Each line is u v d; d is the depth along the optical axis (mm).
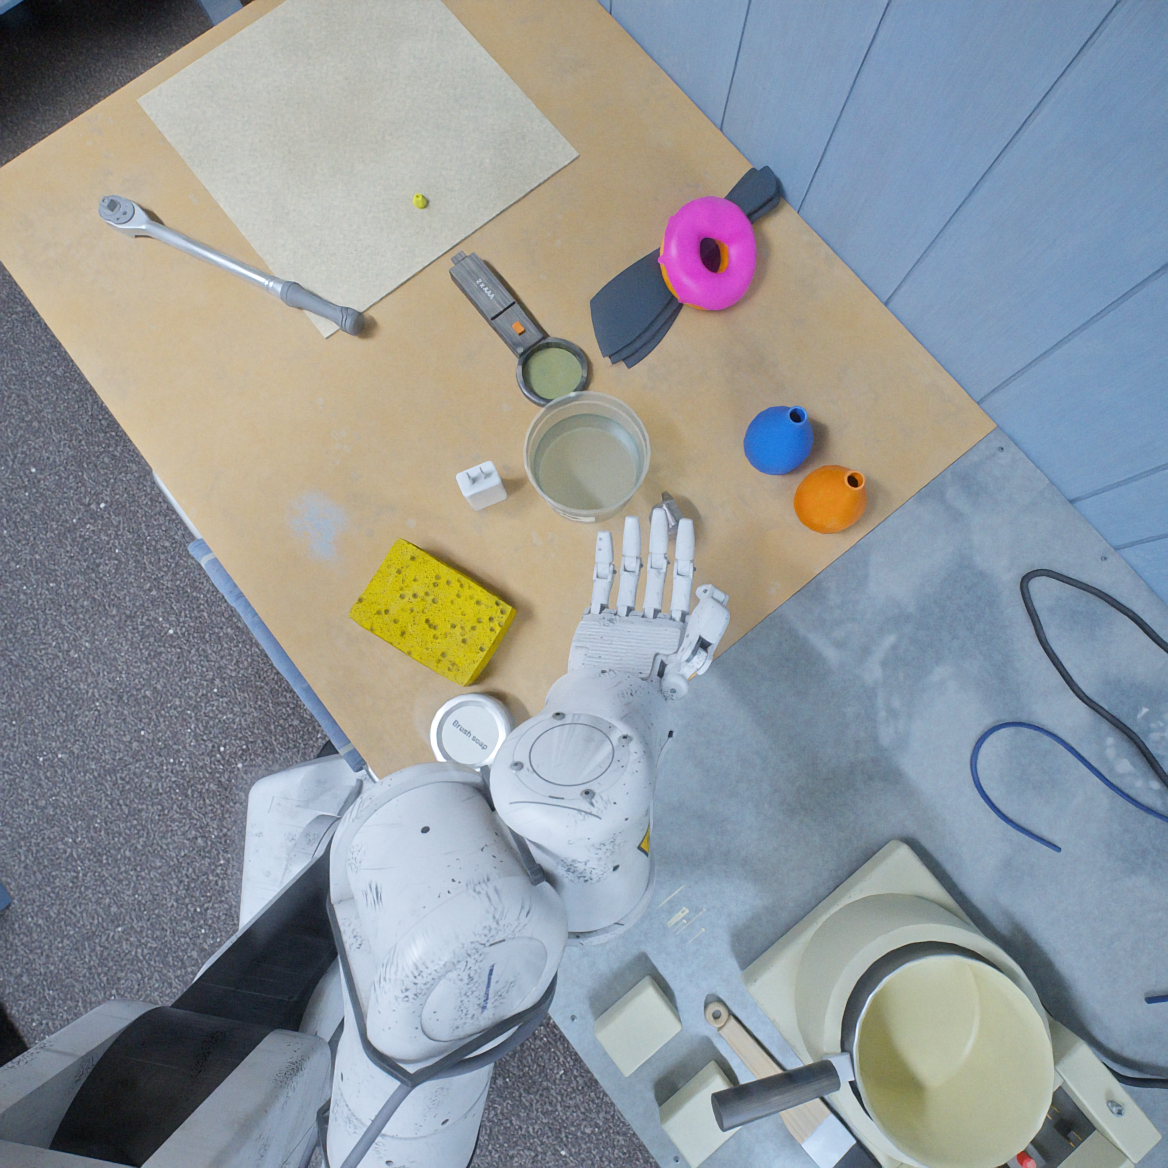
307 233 688
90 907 1429
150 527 1552
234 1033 550
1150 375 499
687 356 668
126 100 717
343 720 618
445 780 309
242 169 700
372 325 676
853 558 637
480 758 580
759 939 587
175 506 721
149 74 722
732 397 662
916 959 478
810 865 595
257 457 656
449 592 590
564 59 720
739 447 654
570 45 723
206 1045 531
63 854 1445
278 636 630
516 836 278
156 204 698
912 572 634
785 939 569
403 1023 239
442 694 620
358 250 685
